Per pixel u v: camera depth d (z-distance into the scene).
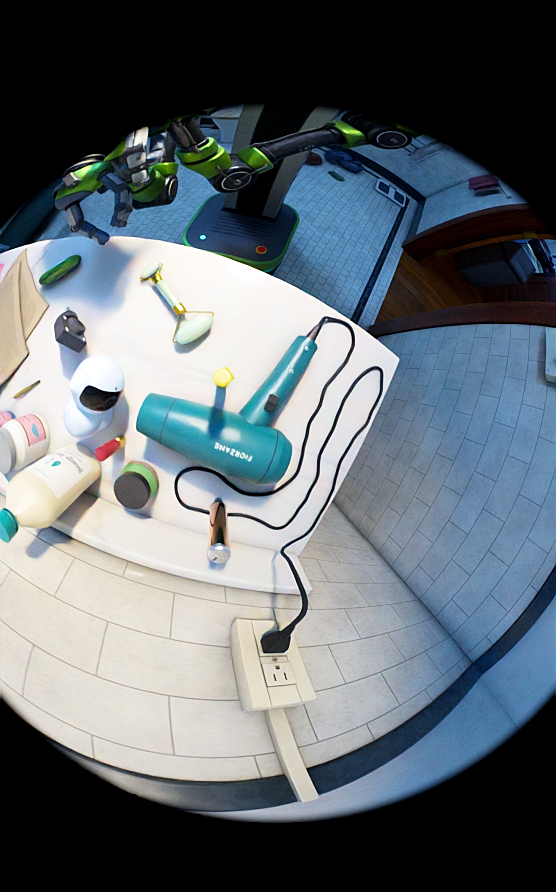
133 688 0.106
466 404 0.510
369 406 0.372
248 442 0.263
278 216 0.605
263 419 0.280
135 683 0.113
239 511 0.382
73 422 0.202
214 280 0.248
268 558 0.394
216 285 0.252
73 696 0.052
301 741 0.101
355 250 0.936
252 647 0.191
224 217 0.563
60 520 0.216
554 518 0.199
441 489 0.535
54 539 0.203
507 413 0.373
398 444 0.749
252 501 0.381
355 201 0.753
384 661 0.245
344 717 0.139
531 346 0.277
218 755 0.066
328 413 0.359
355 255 0.951
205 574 0.292
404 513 0.632
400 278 1.052
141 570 0.262
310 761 0.071
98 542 0.237
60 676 0.062
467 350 0.518
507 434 0.368
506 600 0.241
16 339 0.158
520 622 0.174
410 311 1.154
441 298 1.153
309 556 0.501
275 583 0.336
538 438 0.276
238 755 0.072
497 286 1.010
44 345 0.198
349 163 0.472
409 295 1.109
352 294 1.050
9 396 0.195
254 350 0.300
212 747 0.074
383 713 0.141
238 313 0.275
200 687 0.144
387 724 0.120
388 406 0.854
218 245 0.626
